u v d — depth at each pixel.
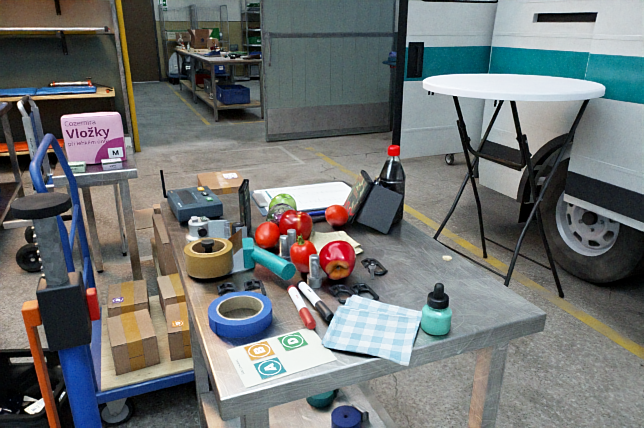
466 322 0.884
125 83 5.245
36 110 2.942
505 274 2.891
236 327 0.831
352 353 0.800
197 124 7.132
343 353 0.800
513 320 0.890
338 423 1.491
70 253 1.499
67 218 2.841
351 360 0.783
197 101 9.220
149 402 1.908
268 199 1.482
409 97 3.133
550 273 2.905
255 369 0.761
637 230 2.445
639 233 2.439
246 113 8.013
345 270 1.000
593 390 1.978
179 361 1.812
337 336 0.836
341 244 1.010
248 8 12.140
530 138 2.982
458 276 1.045
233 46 12.588
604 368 2.104
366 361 0.783
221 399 0.703
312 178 4.668
